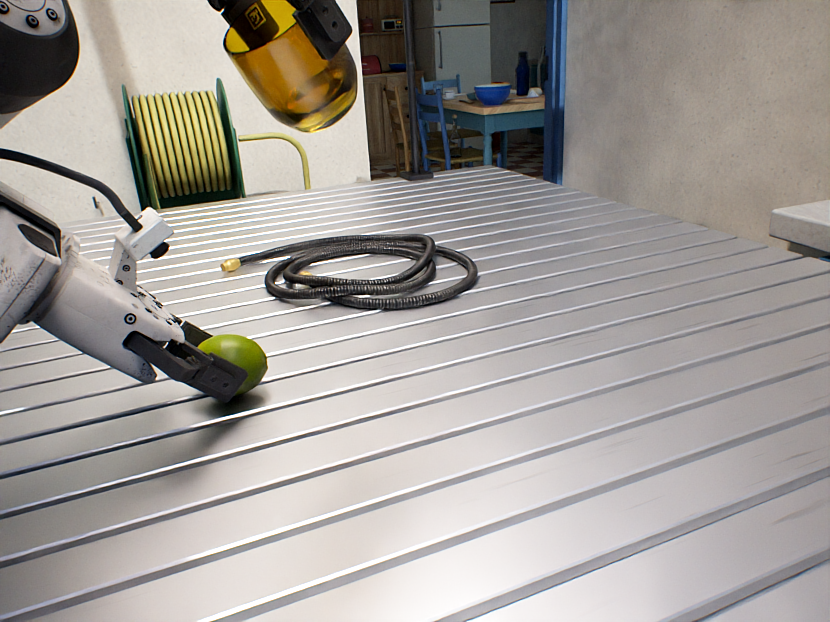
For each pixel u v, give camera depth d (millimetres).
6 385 639
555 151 2646
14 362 687
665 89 2049
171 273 939
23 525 443
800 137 1646
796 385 557
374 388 593
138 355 485
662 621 345
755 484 441
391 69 6778
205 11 1708
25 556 420
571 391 569
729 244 921
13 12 370
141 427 552
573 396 563
